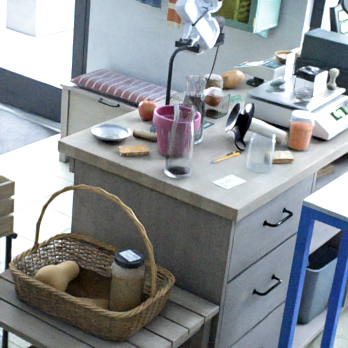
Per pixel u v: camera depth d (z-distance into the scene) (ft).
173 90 14.896
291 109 9.647
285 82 10.006
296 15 13.665
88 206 8.975
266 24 13.504
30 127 17.034
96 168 8.760
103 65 16.180
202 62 14.908
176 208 8.312
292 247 9.425
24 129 16.913
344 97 10.204
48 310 7.910
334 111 9.847
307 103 9.668
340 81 10.970
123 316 7.456
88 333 7.720
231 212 7.892
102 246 8.513
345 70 10.892
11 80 17.771
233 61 14.550
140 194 8.523
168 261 8.560
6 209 9.018
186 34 8.581
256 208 8.164
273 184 8.413
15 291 8.099
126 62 15.851
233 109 9.345
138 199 8.556
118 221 8.793
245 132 9.079
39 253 8.429
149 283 8.320
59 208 14.109
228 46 14.524
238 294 8.613
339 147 9.468
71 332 7.710
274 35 13.980
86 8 16.114
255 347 9.431
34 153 15.982
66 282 8.075
